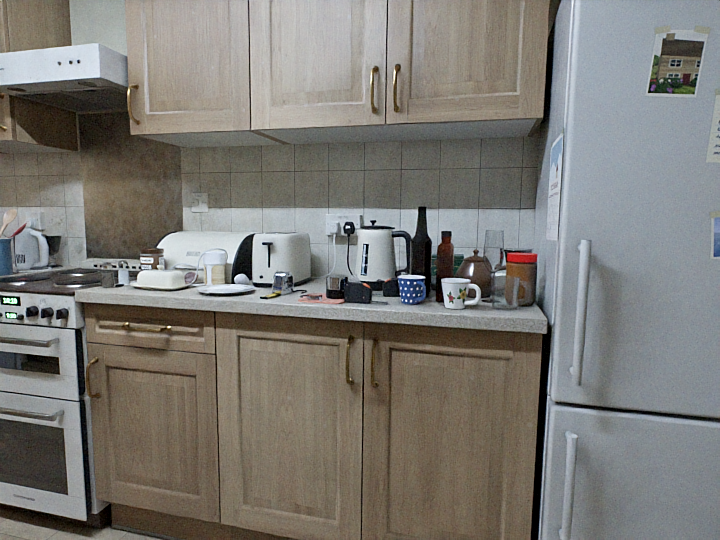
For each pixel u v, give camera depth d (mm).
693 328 1058
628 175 1057
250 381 1438
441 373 1280
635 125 1042
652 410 1101
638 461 1120
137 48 1693
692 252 1042
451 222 1790
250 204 1998
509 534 1281
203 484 1525
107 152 2150
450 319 1223
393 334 1302
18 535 1680
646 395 1099
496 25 1379
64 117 2114
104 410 1597
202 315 1454
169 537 1666
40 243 2103
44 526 1730
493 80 1398
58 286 1651
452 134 1657
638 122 1040
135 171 2123
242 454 1483
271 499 1466
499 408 1254
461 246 1790
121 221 2173
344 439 1377
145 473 1583
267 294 1496
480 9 1385
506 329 1189
